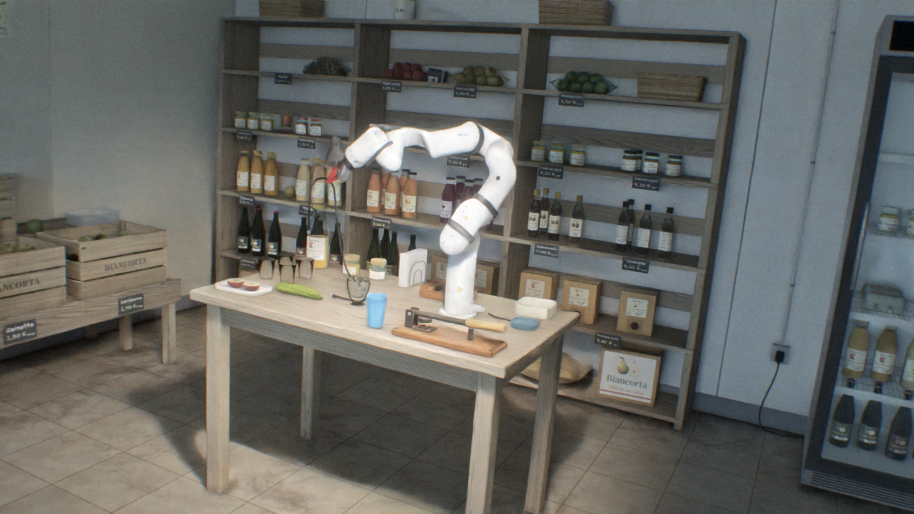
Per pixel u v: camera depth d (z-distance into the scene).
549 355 2.661
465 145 2.352
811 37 3.406
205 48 4.722
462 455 3.205
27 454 2.880
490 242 4.302
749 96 3.567
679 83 3.642
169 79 4.505
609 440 3.463
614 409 3.833
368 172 4.410
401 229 4.557
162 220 4.638
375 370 4.115
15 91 3.639
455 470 3.068
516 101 3.756
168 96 4.520
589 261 4.053
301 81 4.727
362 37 4.132
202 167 4.870
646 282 3.930
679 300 3.854
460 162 3.936
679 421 3.618
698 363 3.818
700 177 3.683
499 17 4.075
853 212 2.836
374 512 2.706
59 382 3.587
